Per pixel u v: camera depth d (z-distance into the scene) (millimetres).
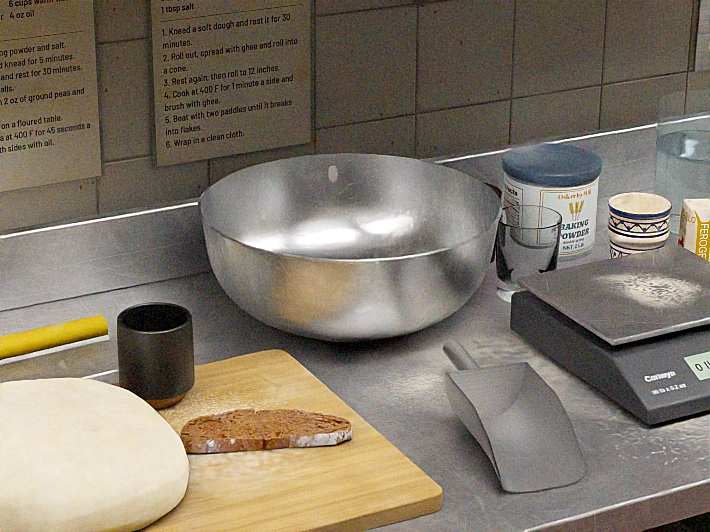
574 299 2097
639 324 2033
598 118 2604
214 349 2143
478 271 2119
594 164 2390
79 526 1674
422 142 2475
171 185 2316
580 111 2584
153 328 1987
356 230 2356
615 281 2147
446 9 2420
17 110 2175
